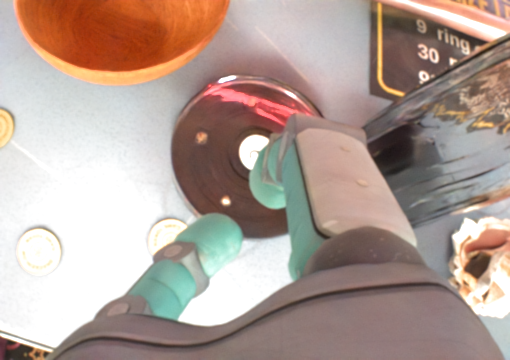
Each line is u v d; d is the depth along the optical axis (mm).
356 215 62
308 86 283
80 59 229
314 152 82
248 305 237
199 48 211
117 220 231
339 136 91
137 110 249
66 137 235
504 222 252
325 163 77
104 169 236
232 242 157
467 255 250
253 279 241
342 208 63
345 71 294
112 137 242
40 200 222
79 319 212
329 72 290
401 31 318
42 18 219
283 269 247
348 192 67
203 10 245
